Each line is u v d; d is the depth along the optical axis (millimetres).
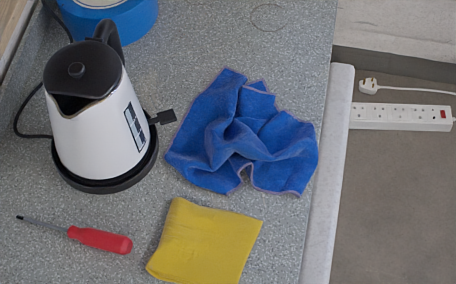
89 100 1226
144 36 1352
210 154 1190
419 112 2280
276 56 1323
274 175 1188
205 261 1109
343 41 2318
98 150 1096
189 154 1212
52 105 1037
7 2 803
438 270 2046
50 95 1024
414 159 2243
